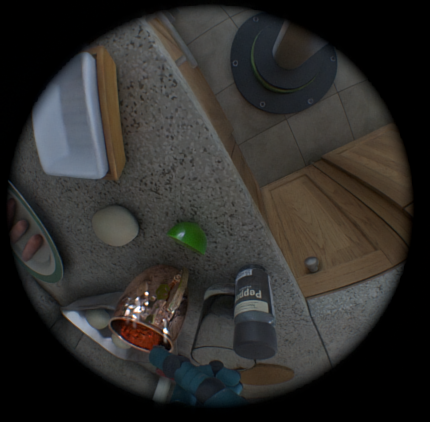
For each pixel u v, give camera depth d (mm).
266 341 149
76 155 182
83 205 247
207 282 274
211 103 559
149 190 216
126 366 512
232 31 771
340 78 778
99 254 291
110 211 209
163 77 157
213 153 182
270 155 1029
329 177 720
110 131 154
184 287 208
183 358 125
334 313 265
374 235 380
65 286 378
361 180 549
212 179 196
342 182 628
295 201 707
